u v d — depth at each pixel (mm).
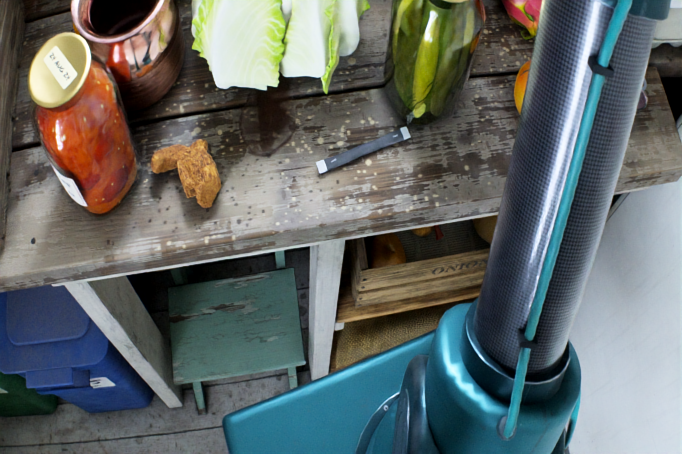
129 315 998
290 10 626
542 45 315
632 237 1026
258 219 658
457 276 1078
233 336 1293
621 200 1053
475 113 724
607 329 1142
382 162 692
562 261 343
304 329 1528
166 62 660
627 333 1065
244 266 1567
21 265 615
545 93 317
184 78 708
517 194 348
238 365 1273
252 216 658
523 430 378
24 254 619
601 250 1145
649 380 993
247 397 1460
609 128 307
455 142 709
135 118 686
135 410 1420
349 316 1100
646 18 275
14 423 1367
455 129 714
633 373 1049
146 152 673
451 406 400
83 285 781
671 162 731
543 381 380
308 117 703
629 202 1026
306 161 685
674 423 913
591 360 1218
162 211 651
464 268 1047
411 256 1136
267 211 662
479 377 393
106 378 1122
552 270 341
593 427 1220
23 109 678
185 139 682
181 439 1410
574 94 304
